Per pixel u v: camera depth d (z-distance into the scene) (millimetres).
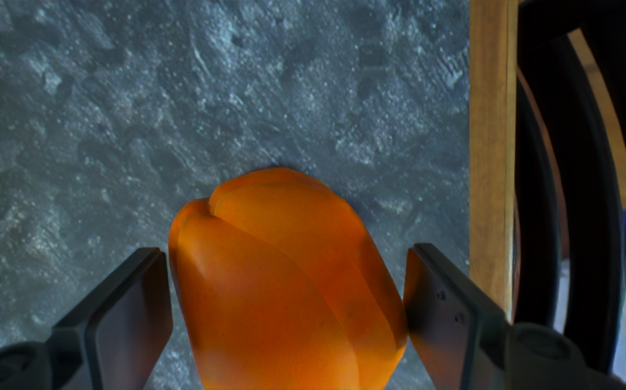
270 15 136
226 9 134
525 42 203
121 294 74
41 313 146
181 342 153
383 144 148
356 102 144
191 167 142
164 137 139
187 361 155
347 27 139
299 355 79
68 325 62
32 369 55
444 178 153
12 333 146
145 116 137
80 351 63
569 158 226
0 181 136
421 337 95
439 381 83
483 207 158
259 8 135
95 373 65
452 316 77
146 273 86
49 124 135
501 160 155
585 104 201
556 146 231
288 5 136
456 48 144
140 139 139
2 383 52
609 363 229
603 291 227
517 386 53
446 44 144
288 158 145
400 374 166
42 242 141
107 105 136
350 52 141
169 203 144
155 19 132
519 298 301
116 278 79
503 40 147
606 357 229
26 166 136
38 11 128
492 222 159
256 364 77
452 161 152
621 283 220
